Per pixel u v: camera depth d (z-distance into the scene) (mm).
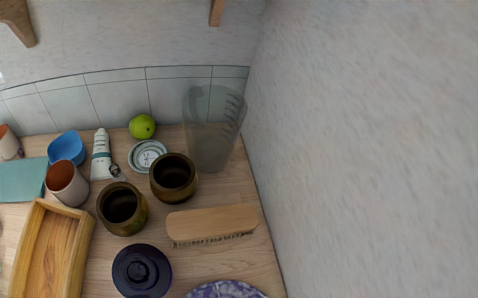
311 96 250
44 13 231
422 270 95
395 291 115
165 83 442
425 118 106
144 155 459
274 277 337
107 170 413
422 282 92
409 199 120
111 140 478
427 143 106
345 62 183
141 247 265
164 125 540
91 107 433
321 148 238
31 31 237
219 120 573
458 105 78
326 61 212
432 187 101
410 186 120
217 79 465
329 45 202
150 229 361
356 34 160
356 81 173
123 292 215
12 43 235
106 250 312
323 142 234
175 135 524
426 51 95
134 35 341
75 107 417
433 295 77
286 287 326
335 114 209
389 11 117
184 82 452
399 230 126
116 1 277
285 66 307
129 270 231
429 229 98
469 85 68
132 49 363
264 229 401
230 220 354
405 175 126
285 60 305
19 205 301
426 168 107
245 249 368
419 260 101
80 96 399
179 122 546
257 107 441
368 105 162
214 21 336
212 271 331
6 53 241
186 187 355
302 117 275
